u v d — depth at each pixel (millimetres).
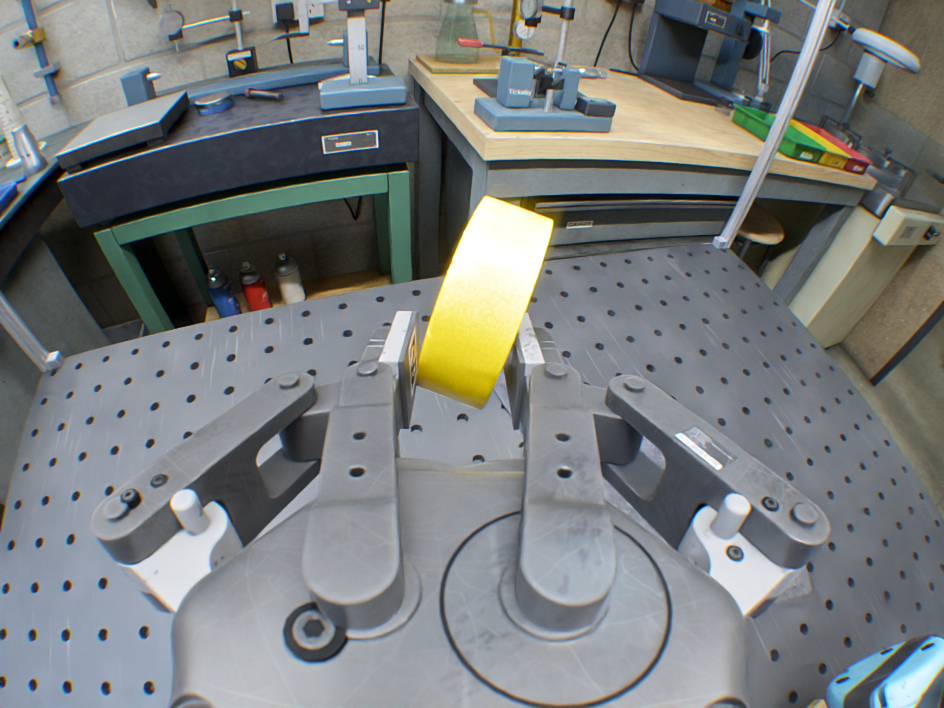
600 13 896
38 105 601
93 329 738
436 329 111
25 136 436
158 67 693
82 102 659
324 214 1172
